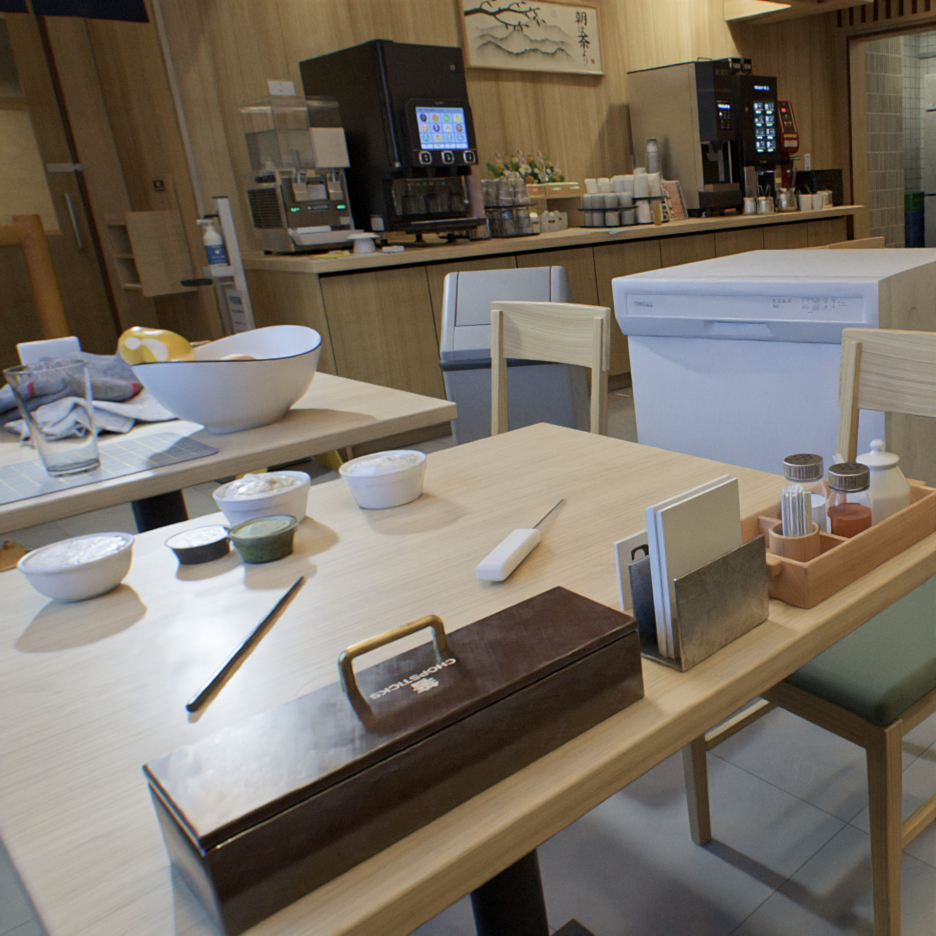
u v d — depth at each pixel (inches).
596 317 80.33
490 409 99.18
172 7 153.77
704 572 25.95
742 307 71.02
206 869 16.85
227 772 18.50
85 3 146.07
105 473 48.47
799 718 72.39
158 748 23.63
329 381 70.43
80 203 179.03
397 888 18.42
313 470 146.13
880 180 308.37
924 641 48.81
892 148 311.02
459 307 99.42
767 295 69.58
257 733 19.81
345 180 159.02
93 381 60.50
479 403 98.88
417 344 154.15
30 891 18.93
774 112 231.22
